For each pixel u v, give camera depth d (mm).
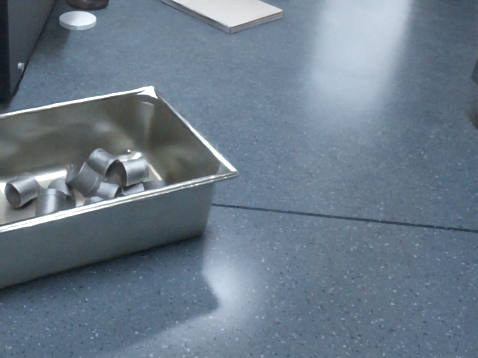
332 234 1183
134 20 2062
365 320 1008
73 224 1027
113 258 1119
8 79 1516
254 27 2027
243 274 1091
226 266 1107
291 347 961
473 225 1211
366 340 974
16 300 1033
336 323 1002
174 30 1996
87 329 984
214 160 1143
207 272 1093
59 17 2074
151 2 2204
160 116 1323
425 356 951
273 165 1371
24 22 1632
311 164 1377
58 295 1043
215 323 998
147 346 959
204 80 1707
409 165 1379
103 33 1968
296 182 1320
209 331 985
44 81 1689
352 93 1657
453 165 1382
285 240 1166
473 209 1252
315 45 1914
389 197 1281
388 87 1689
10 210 1227
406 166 1376
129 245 1099
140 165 1285
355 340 974
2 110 1555
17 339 966
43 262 1043
